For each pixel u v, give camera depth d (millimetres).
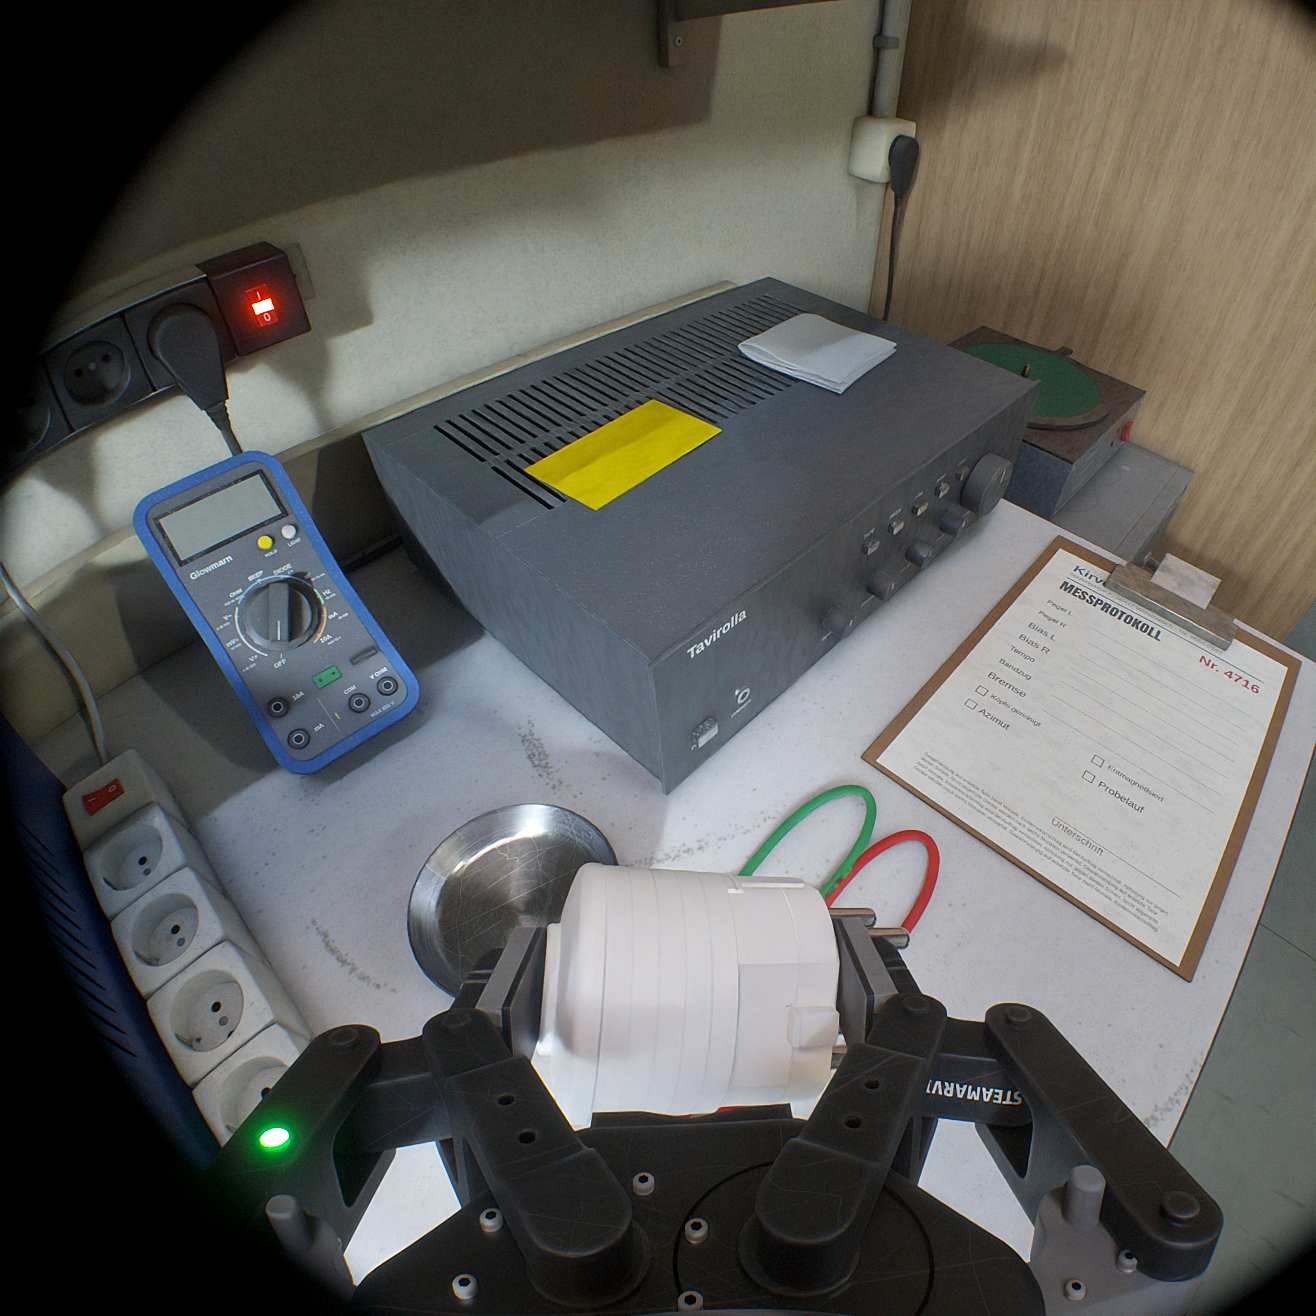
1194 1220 77
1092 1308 73
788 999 156
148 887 313
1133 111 655
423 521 459
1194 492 836
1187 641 551
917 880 402
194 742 422
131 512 417
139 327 339
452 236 501
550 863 380
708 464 452
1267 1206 881
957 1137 312
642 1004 141
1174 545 890
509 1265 72
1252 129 596
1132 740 479
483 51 439
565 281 600
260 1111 89
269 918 352
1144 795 448
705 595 369
